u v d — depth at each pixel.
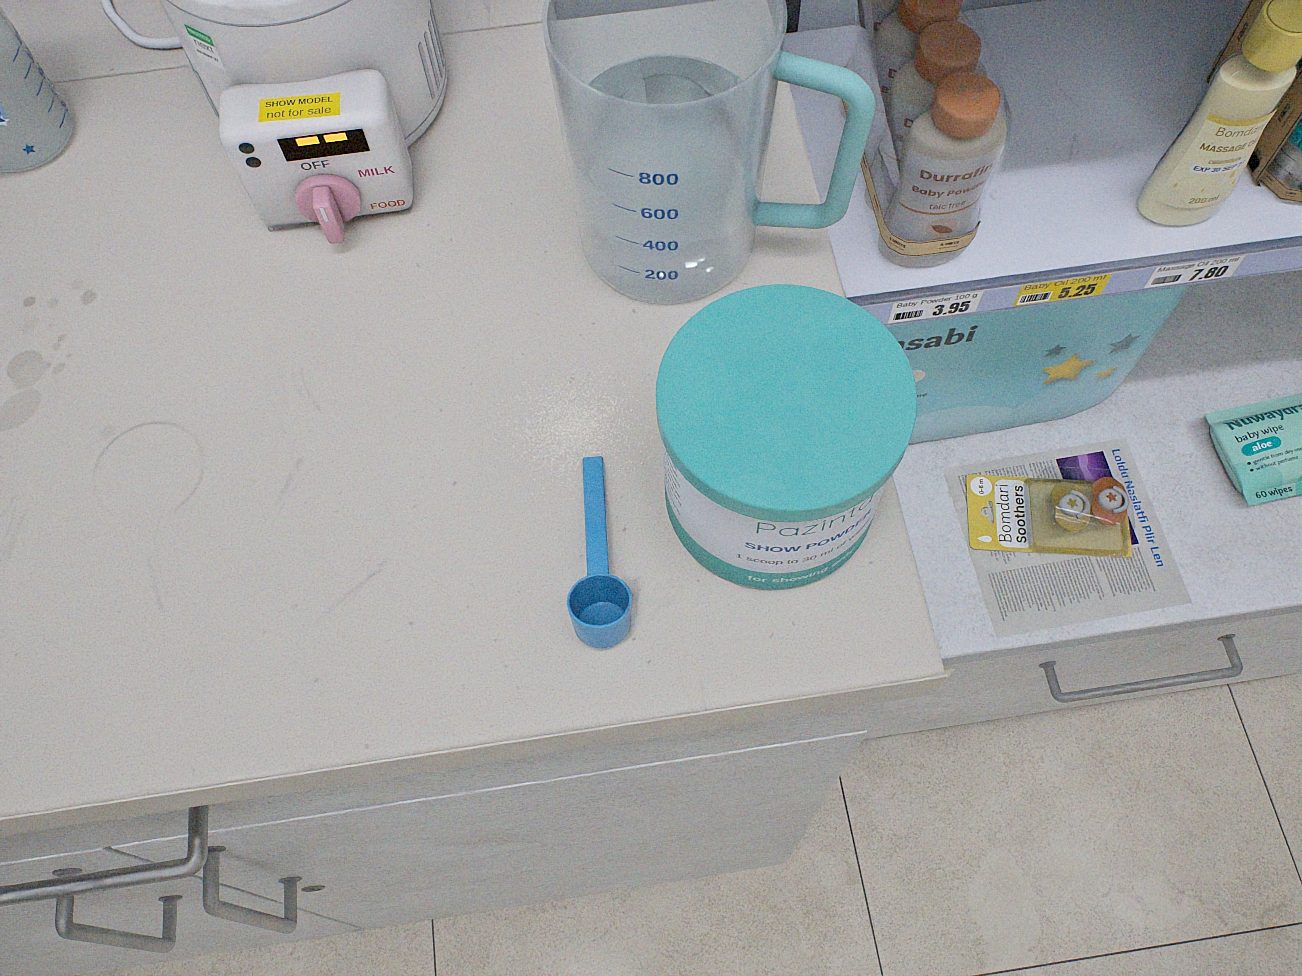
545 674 0.516
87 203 0.637
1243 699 1.409
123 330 0.600
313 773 0.500
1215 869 1.325
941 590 1.056
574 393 0.578
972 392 1.031
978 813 1.358
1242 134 0.695
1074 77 0.832
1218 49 0.841
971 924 1.305
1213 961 1.283
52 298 0.610
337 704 0.512
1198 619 1.039
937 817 1.357
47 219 0.633
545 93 0.665
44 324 0.603
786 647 0.518
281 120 0.558
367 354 0.591
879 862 1.336
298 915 1.051
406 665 0.519
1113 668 1.171
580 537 0.544
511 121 0.656
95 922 0.915
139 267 0.618
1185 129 0.718
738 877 1.333
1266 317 1.175
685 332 0.476
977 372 0.999
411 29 0.589
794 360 0.469
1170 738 1.391
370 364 0.588
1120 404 1.136
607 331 0.593
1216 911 1.305
